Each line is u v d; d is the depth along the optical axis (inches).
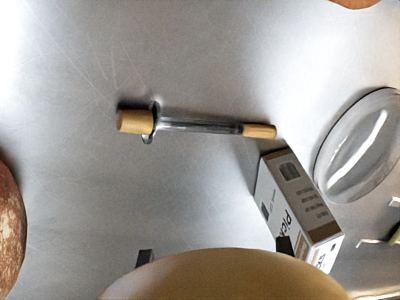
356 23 10.61
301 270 3.69
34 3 7.27
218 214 12.82
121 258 12.25
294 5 9.55
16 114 8.37
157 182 11.06
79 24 7.87
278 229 11.72
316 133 12.48
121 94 9.14
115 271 12.49
